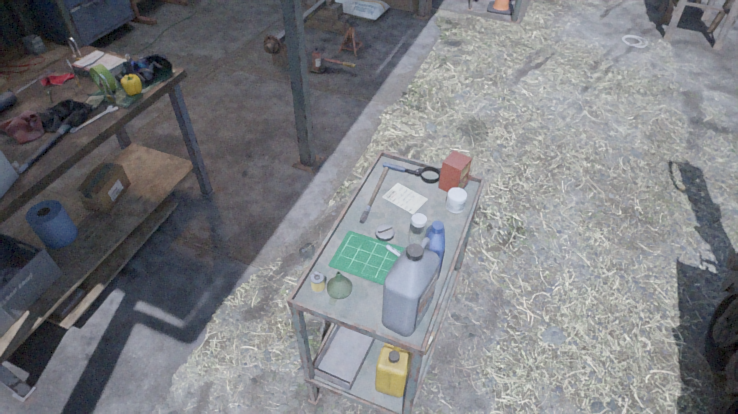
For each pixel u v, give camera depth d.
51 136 1.979
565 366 2.216
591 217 2.890
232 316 2.364
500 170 3.187
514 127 3.532
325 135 3.410
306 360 1.775
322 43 4.385
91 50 2.504
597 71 4.145
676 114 3.707
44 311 2.110
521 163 3.243
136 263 2.581
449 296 2.220
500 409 2.070
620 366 2.218
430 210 1.805
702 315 2.416
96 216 2.523
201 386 2.110
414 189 1.884
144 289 2.465
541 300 2.471
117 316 2.349
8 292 1.994
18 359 2.173
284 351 2.245
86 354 2.202
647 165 3.257
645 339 2.319
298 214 2.862
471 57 4.265
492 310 2.424
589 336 2.328
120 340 2.258
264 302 2.425
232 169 3.136
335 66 4.095
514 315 2.406
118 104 2.145
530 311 2.424
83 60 2.353
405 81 3.944
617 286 2.541
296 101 2.811
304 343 1.679
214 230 2.760
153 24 4.593
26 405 2.026
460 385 2.145
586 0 5.254
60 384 2.097
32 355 2.190
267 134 3.406
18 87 2.244
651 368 2.208
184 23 4.641
